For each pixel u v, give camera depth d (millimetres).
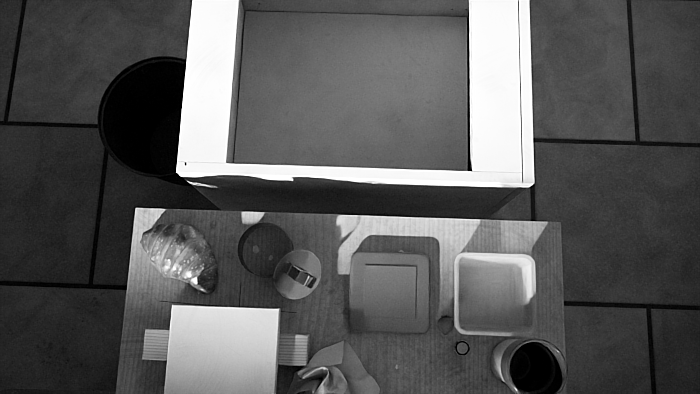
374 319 907
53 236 1680
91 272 1660
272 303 928
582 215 1680
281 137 1347
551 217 1679
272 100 1365
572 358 1602
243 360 849
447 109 1357
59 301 1644
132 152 1600
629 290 1637
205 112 992
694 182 1697
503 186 986
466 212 1228
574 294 1636
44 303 1643
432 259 940
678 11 1804
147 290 934
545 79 1763
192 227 922
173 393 841
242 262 916
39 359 1613
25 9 1823
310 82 1373
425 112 1356
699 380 1587
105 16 1816
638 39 1786
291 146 1342
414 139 1343
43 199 1702
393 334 917
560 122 1736
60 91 1768
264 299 930
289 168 971
